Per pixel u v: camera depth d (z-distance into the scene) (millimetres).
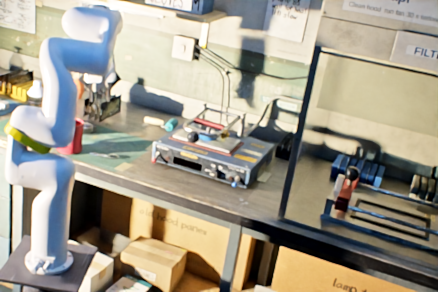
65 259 1580
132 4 2101
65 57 1452
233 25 2201
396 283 1591
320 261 2224
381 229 1662
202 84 2329
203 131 1875
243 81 2254
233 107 2305
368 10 1411
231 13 2189
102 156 1927
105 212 2574
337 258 1638
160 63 2375
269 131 2269
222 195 1785
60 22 2507
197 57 2301
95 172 1851
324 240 1611
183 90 2371
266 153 1958
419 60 1389
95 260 2252
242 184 1833
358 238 1622
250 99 2266
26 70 2432
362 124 2049
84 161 1881
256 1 2137
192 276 2467
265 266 2422
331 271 2218
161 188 1775
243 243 2337
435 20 1358
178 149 1890
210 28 2241
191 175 1889
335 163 1990
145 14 2123
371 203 1805
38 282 1509
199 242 2422
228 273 1800
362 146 2073
